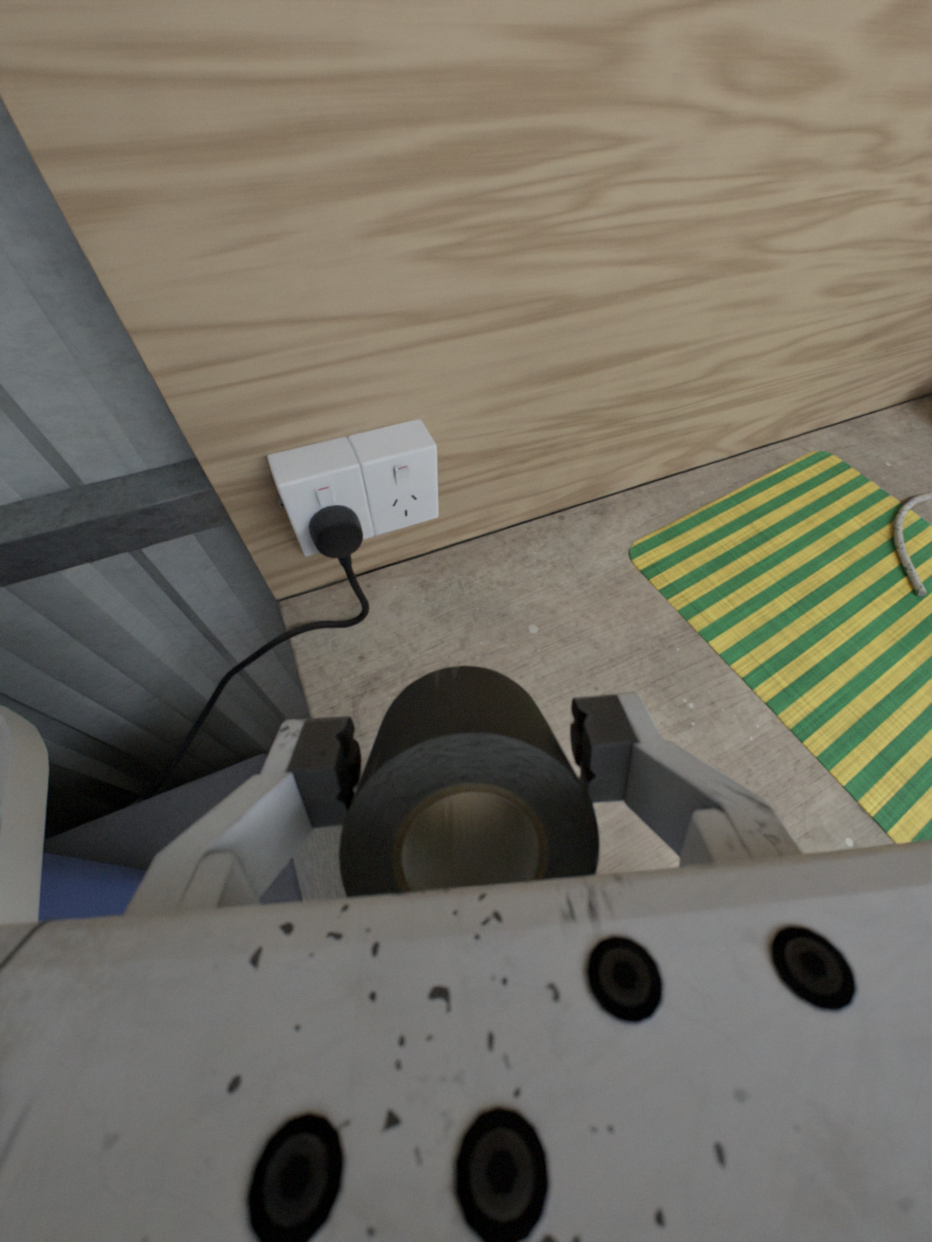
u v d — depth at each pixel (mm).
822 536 551
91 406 309
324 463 330
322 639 443
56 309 263
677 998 50
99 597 438
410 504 384
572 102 245
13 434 314
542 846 91
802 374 539
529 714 110
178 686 591
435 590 480
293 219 236
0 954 57
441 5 198
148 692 579
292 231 239
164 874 73
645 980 51
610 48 234
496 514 503
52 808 694
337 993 52
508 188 265
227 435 310
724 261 368
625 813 377
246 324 264
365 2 189
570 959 54
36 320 264
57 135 182
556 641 457
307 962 55
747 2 241
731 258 369
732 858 71
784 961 52
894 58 295
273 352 282
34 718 544
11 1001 52
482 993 51
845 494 593
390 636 449
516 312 328
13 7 155
